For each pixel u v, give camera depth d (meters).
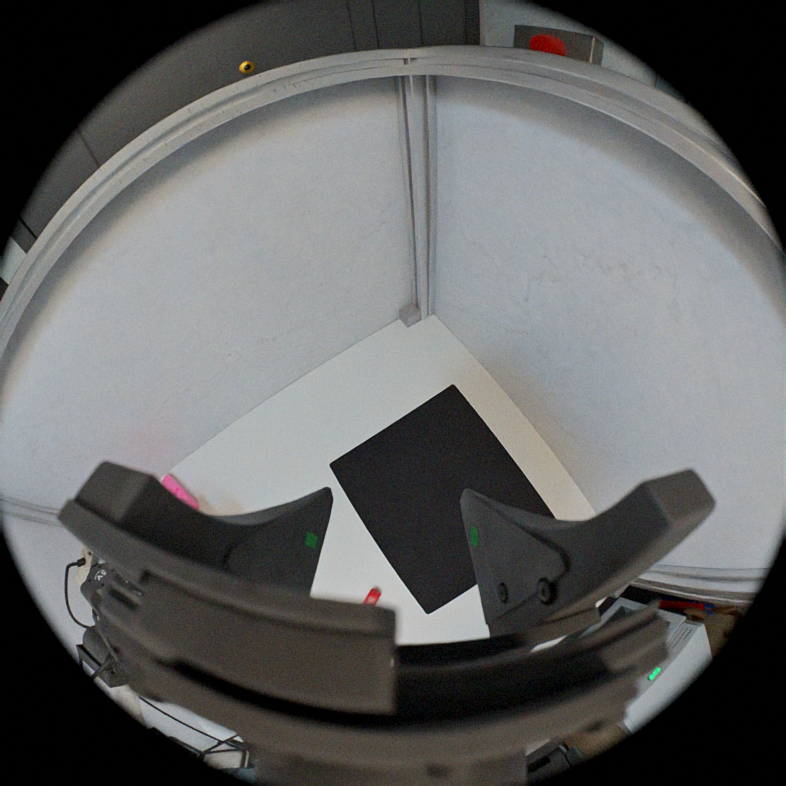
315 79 0.144
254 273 0.353
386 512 0.486
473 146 0.241
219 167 0.199
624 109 0.065
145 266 0.228
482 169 0.260
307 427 0.573
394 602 0.416
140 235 0.194
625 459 0.308
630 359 0.237
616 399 0.285
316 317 0.506
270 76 0.119
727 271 0.085
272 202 0.280
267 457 0.552
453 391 0.571
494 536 0.088
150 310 0.276
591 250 0.212
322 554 0.464
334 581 0.440
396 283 0.556
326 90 0.179
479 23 0.177
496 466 0.500
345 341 0.618
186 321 0.333
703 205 0.076
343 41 0.191
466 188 0.308
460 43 0.234
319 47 0.189
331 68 0.141
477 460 0.509
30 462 0.193
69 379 0.221
